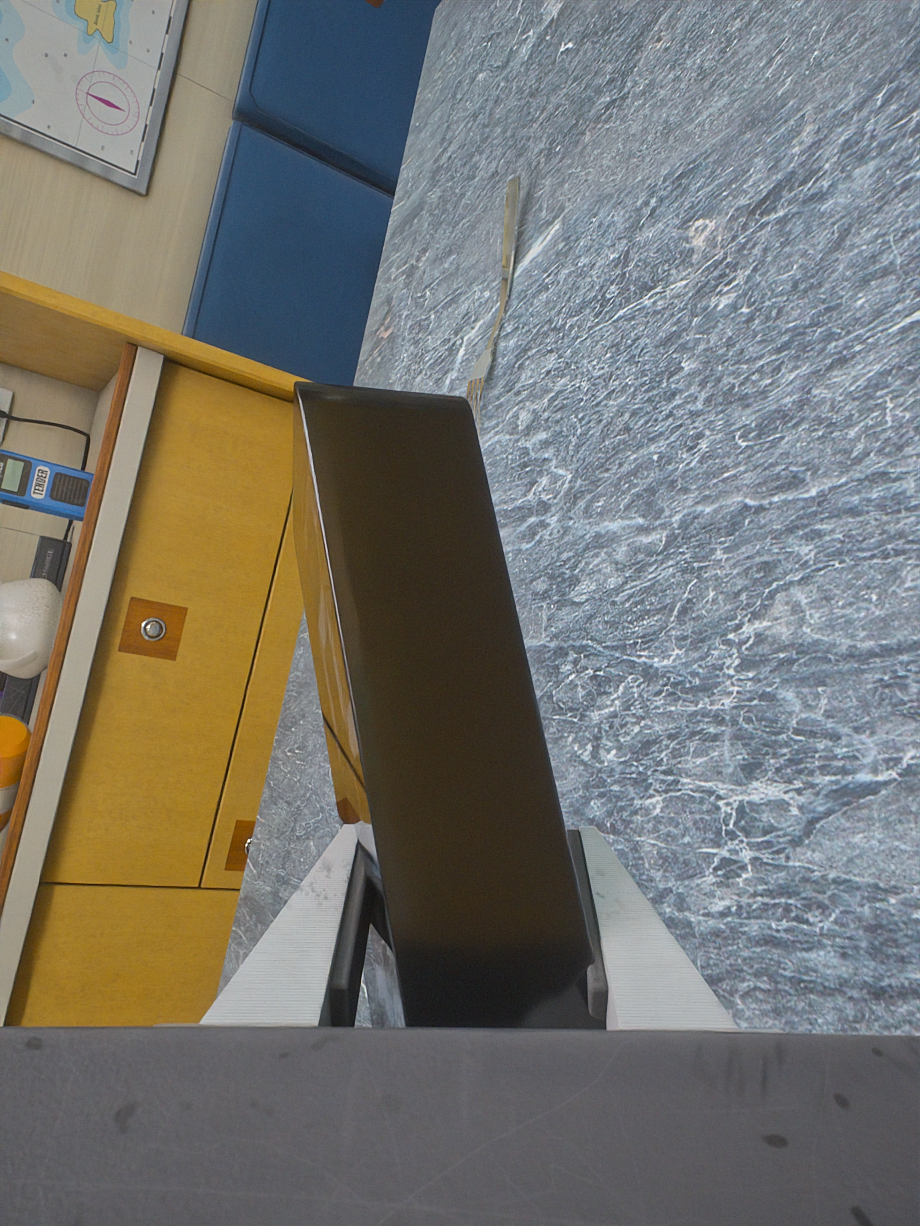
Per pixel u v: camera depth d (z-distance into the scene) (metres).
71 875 1.020
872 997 0.296
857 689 0.324
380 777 0.092
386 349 0.850
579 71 0.619
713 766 0.377
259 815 0.892
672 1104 0.054
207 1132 0.052
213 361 0.977
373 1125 0.053
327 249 1.462
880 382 0.344
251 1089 0.055
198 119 1.423
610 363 0.509
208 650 1.068
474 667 0.099
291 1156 0.051
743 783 0.361
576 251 0.570
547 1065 0.056
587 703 0.462
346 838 0.113
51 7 1.298
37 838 0.978
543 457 0.553
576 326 0.551
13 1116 0.053
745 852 0.353
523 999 0.090
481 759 0.096
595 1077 0.056
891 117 0.367
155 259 1.413
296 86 1.411
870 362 0.350
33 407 1.352
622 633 0.449
